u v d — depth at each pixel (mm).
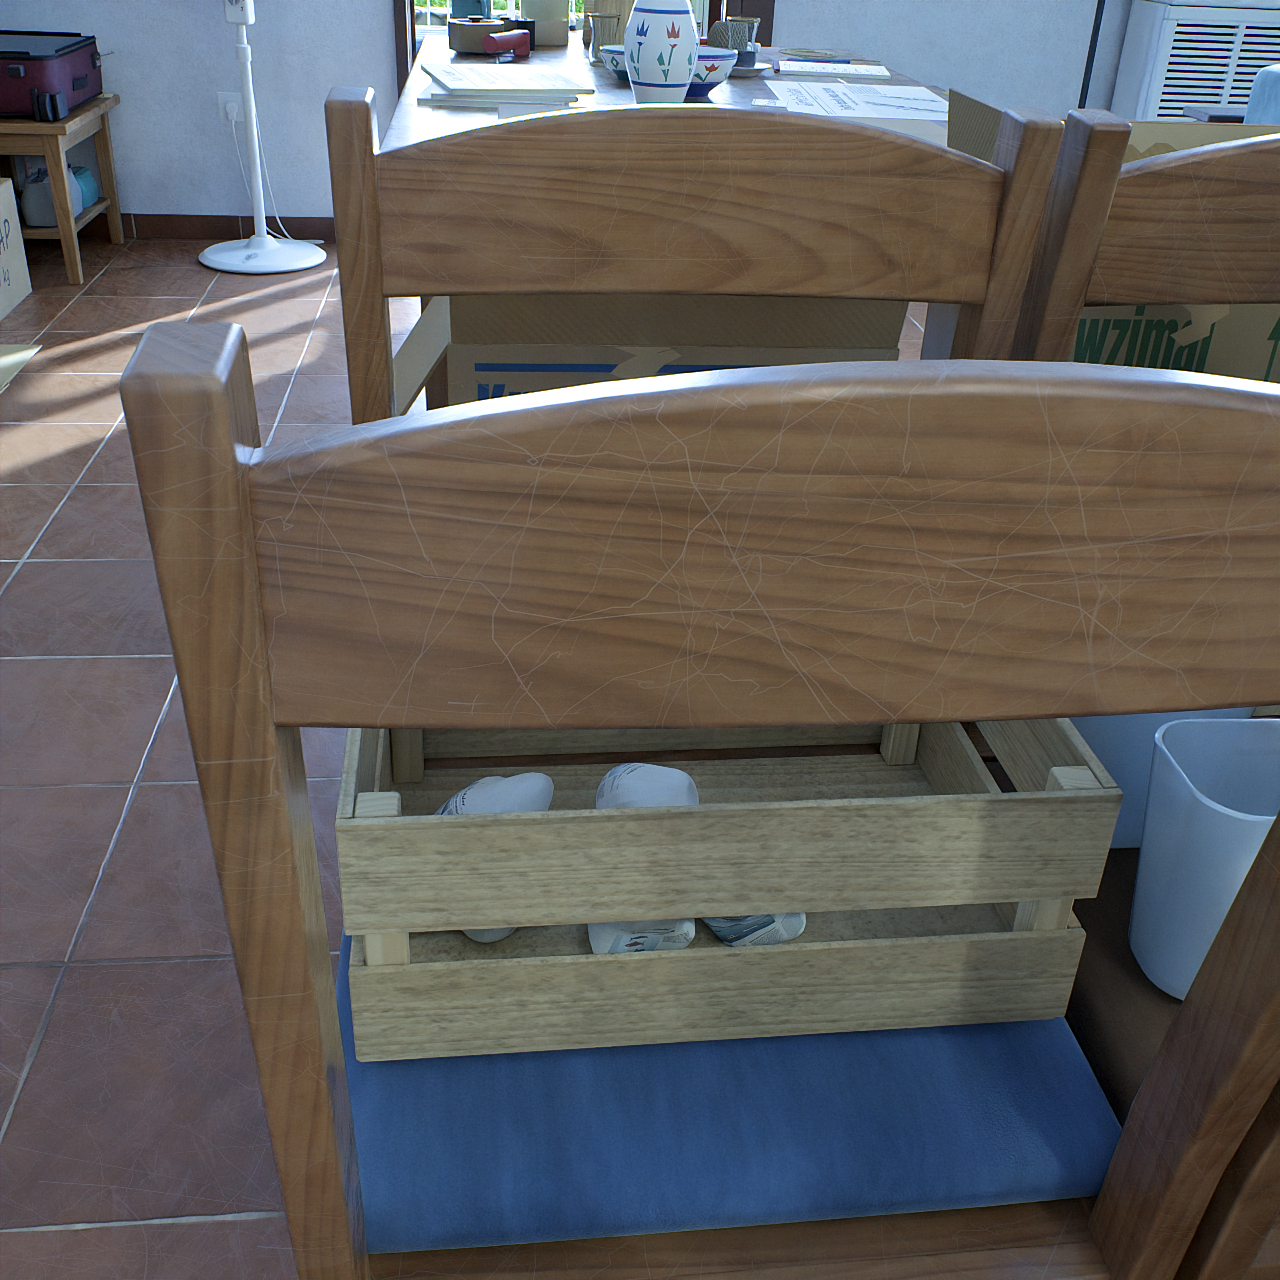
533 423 345
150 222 4216
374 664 384
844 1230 714
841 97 2146
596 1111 713
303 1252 581
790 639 376
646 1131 704
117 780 1716
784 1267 693
